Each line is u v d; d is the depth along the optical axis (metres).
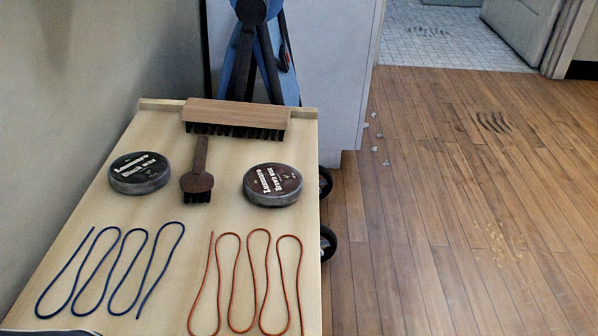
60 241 0.494
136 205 0.548
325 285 1.153
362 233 1.315
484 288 1.173
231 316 0.428
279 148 0.666
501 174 1.595
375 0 1.239
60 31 0.542
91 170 0.645
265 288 0.457
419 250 1.271
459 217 1.395
